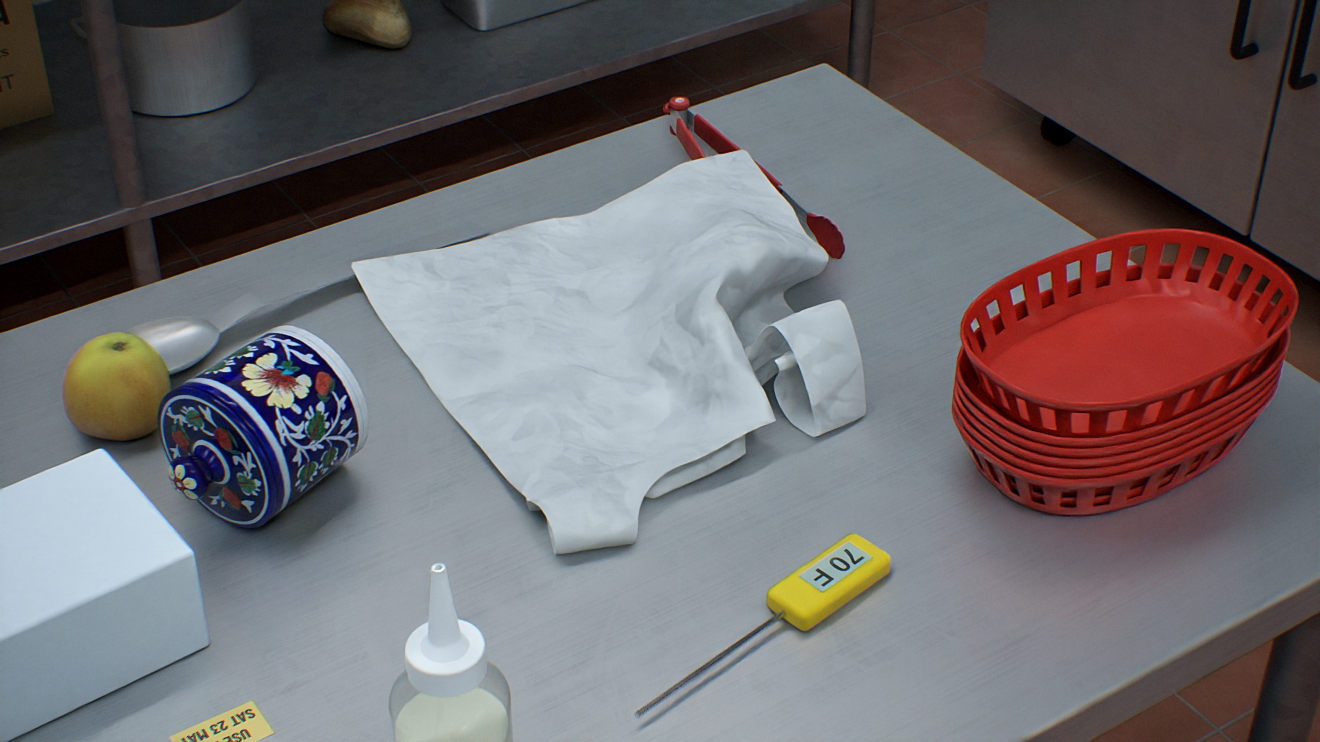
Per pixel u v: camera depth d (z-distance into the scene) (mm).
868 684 1146
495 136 3435
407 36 3107
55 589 1098
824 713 1128
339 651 1166
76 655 1107
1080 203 3266
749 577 1218
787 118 1673
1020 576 1220
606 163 1613
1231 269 1333
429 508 1269
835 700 1136
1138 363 1294
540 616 1190
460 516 1263
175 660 1156
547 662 1159
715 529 1254
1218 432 1256
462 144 3413
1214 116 2913
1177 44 2927
